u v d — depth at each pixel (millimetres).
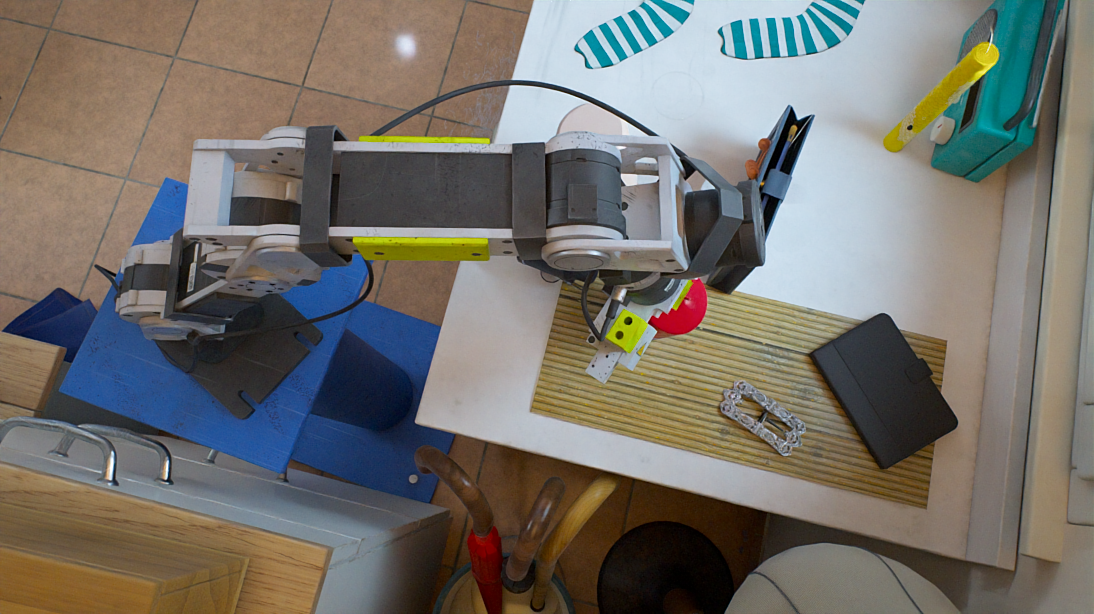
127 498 677
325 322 880
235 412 845
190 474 1030
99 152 1858
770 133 876
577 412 843
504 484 1679
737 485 828
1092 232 764
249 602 657
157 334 781
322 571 664
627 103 934
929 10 966
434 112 1888
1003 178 913
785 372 854
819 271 885
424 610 1538
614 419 841
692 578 1601
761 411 844
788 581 670
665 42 954
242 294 628
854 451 834
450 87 1904
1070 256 765
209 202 482
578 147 488
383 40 1934
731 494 825
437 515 1402
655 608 1565
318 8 1954
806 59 949
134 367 866
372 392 1345
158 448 882
